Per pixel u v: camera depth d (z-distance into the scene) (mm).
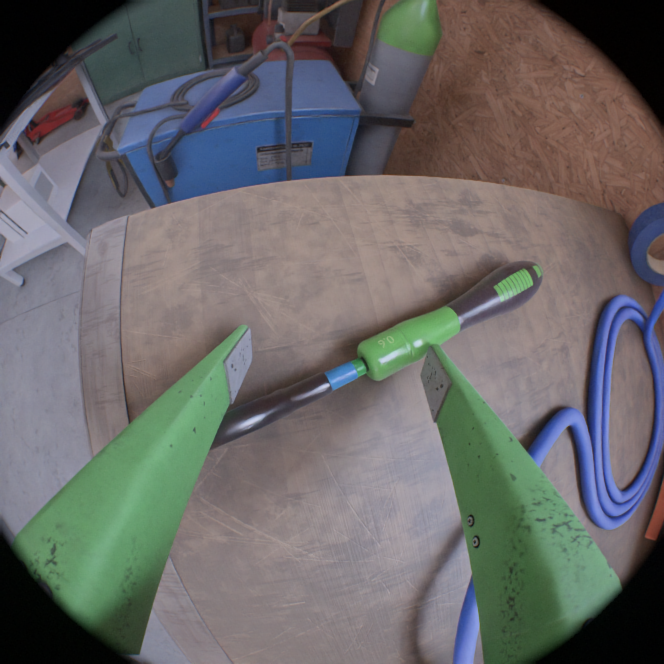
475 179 556
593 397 140
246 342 108
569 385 146
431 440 125
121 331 115
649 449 148
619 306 165
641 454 148
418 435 125
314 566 102
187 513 100
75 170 810
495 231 164
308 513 109
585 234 193
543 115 304
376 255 144
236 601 90
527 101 320
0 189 919
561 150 306
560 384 145
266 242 137
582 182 292
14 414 705
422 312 140
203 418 72
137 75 1129
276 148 528
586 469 124
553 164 336
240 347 101
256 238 137
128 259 124
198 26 950
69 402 805
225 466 109
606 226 212
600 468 123
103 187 1053
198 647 73
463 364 137
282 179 635
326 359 127
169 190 543
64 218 751
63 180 789
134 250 126
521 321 150
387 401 127
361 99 556
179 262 128
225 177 571
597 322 166
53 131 1115
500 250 161
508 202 176
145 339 117
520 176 424
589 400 143
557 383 144
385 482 117
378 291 139
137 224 129
